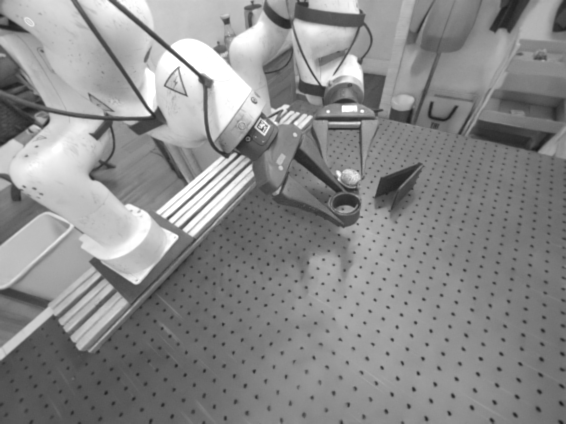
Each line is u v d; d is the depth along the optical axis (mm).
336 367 404
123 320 488
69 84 232
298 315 463
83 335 453
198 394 403
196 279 535
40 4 174
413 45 1869
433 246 520
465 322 423
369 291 476
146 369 435
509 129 1894
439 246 518
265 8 561
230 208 640
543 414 341
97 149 399
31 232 1327
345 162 719
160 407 397
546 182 590
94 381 432
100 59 206
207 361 432
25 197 2272
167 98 237
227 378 412
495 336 405
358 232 563
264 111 656
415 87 2065
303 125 797
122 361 448
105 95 241
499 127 1921
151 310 503
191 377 419
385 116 2378
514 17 1461
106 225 419
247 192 676
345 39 423
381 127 807
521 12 1420
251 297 496
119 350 461
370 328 435
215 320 475
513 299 437
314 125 432
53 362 461
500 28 1554
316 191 659
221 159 733
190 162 1790
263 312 474
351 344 423
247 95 250
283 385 397
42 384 439
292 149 303
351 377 393
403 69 2020
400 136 766
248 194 682
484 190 600
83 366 450
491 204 569
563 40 1450
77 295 501
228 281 524
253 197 673
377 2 2524
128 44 204
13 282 1091
